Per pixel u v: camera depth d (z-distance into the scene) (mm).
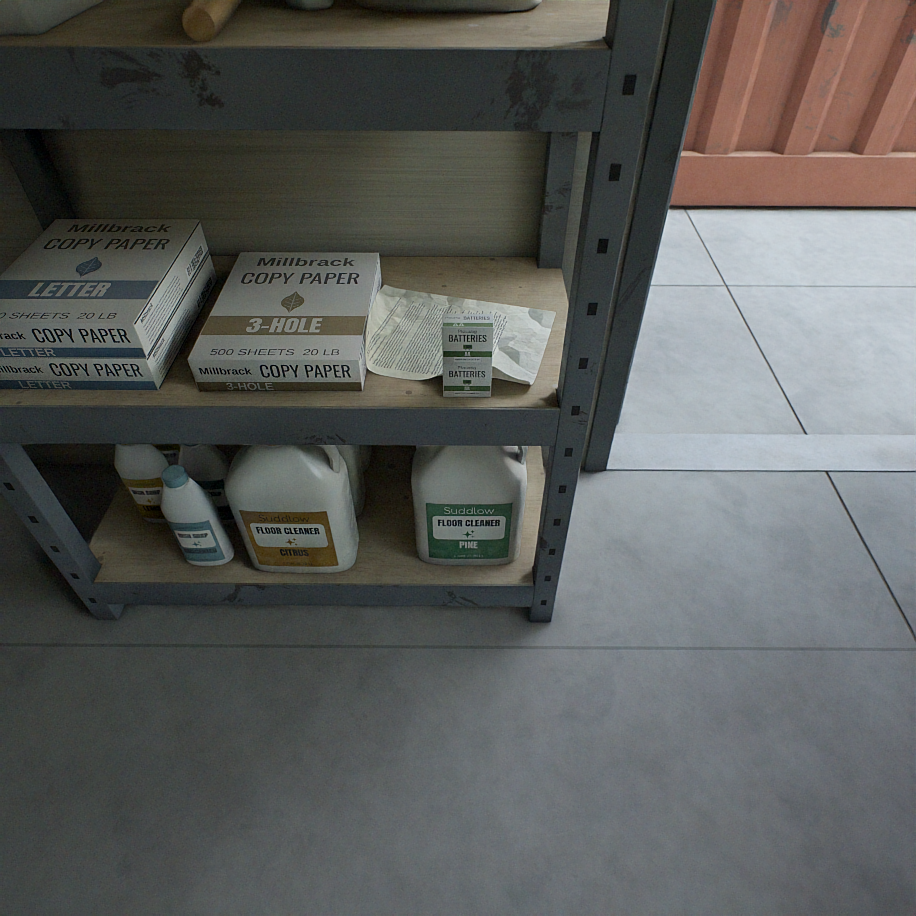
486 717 1073
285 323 872
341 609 1216
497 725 1064
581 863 925
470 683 1115
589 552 1311
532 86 566
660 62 904
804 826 960
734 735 1054
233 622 1196
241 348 832
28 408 832
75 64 555
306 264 985
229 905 889
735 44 2043
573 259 1116
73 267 873
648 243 1082
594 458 1443
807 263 2144
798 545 1325
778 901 894
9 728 1058
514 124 588
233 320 877
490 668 1134
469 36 574
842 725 1066
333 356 821
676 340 1833
